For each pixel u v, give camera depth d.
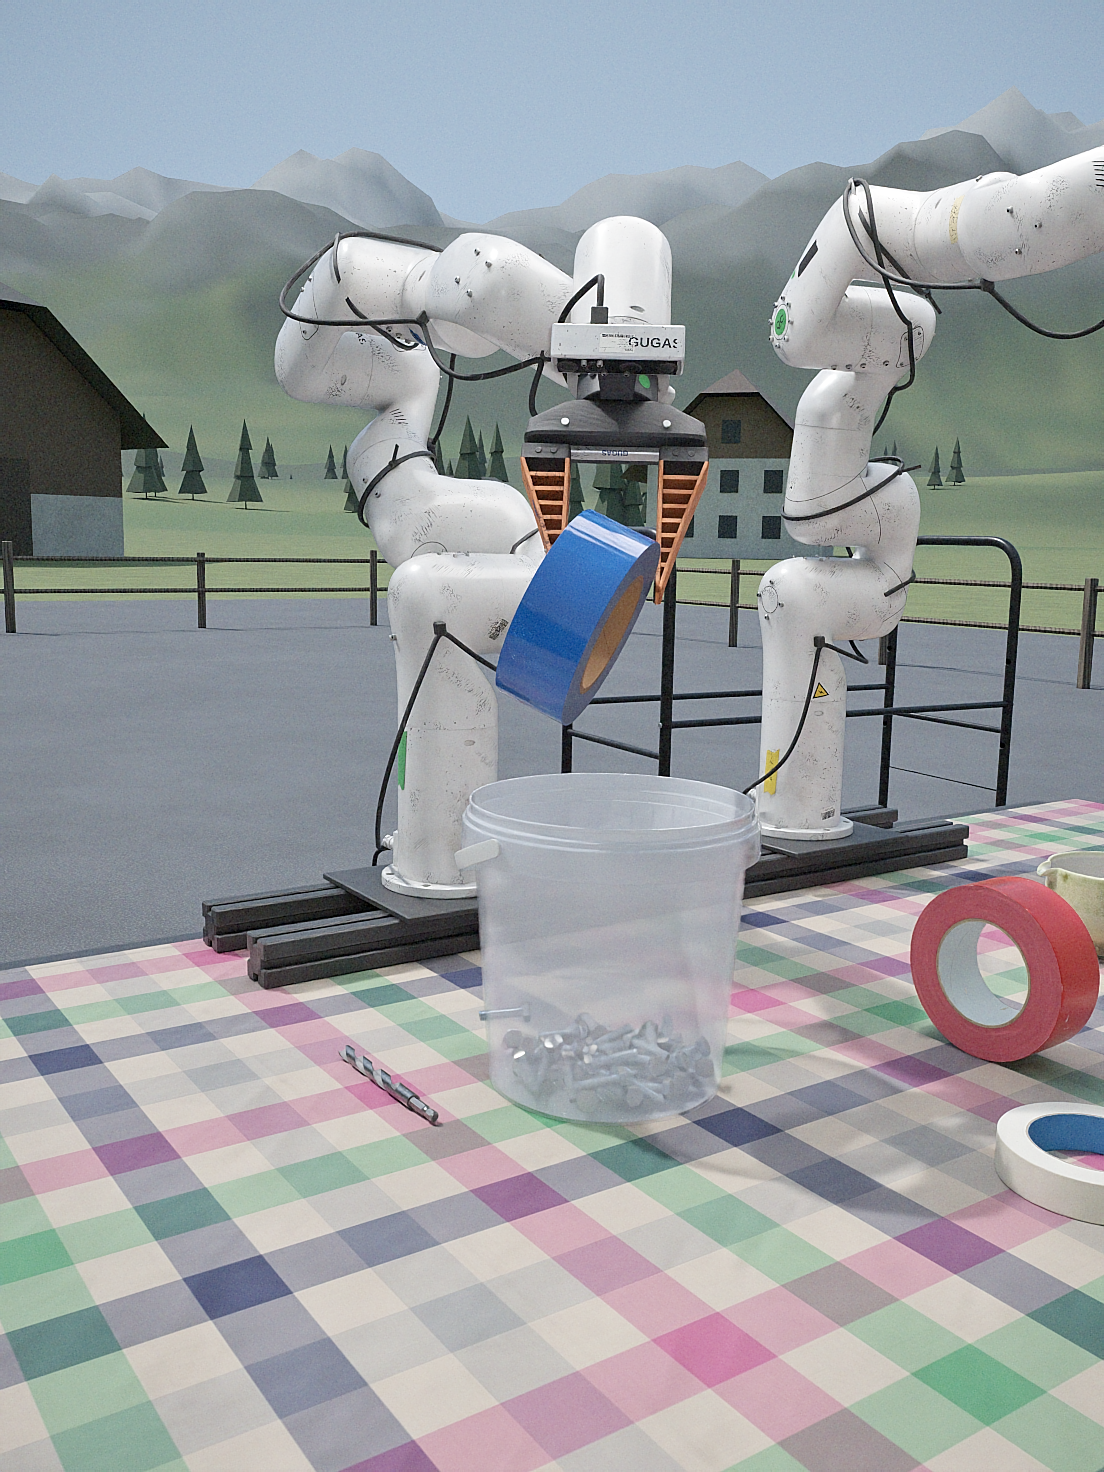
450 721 1.180
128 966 1.128
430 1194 0.746
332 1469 0.525
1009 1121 0.800
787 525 1.442
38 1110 0.844
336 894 1.225
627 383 0.900
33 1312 0.626
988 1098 0.891
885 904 1.369
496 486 1.280
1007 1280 0.669
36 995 1.053
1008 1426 0.558
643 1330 0.621
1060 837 1.704
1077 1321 0.635
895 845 1.502
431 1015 1.026
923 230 1.183
